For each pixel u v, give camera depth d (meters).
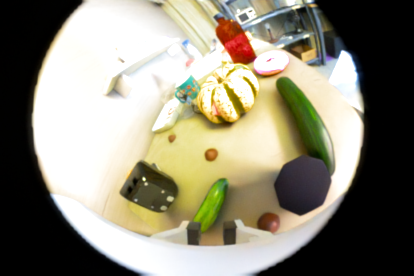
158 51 0.560
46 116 0.129
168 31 0.936
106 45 0.362
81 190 0.170
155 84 0.587
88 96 0.278
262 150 0.150
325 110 0.102
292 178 0.069
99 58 0.330
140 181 0.156
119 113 0.374
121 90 0.372
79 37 0.230
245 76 0.176
